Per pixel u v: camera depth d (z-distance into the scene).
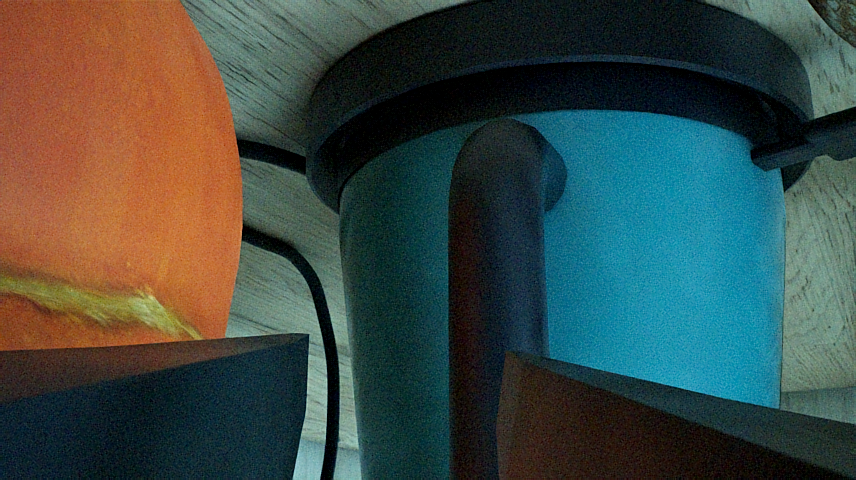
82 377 0.057
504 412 0.110
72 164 0.145
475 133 0.235
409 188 0.296
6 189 0.136
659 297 0.269
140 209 0.158
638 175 0.272
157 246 0.164
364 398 0.316
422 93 0.298
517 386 0.100
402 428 0.293
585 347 0.267
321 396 0.732
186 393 0.070
